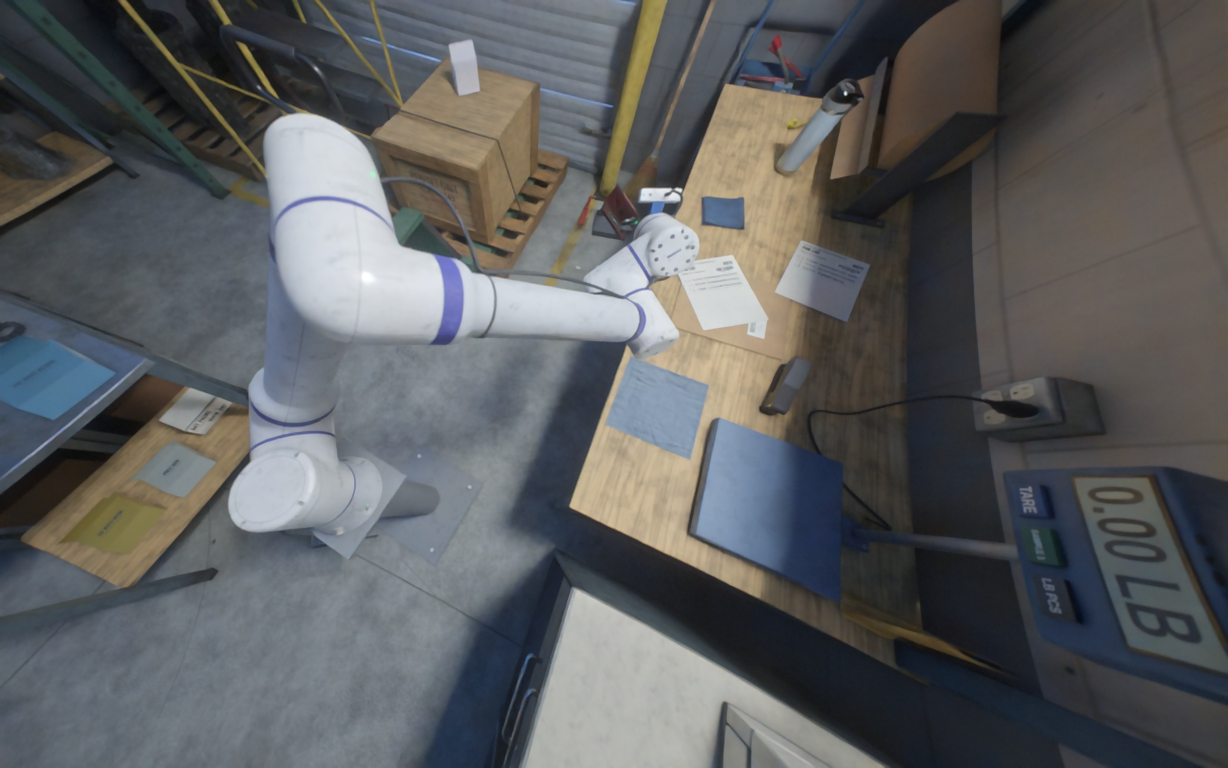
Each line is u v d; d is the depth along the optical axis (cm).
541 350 199.0
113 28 244.2
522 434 178.1
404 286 33.0
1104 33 99.2
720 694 63.4
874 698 79.5
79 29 251.0
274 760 130.7
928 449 86.6
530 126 212.7
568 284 219.1
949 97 102.7
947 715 69.3
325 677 138.9
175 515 134.4
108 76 193.3
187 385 111.4
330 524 81.0
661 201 77.0
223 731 134.1
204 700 137.6
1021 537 54.6
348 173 35.7
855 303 108.9
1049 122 98.5
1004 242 92.6
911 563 80.0
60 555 130.1
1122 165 81.0
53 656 144.9
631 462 88.6
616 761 60.0
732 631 124.3
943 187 117.6
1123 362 67.1
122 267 223.7
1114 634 46.3
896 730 75.0
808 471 84.0
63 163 236.3
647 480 86.8
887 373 99.0
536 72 224.8
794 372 91.4
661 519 83.0
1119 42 95.0
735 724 59.0
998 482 73.5
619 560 154.1
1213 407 58.8
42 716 138.5
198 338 202.8
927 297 104.1
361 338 33.6
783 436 91.5
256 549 157.2
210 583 152.4
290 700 136.6
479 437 177.6
